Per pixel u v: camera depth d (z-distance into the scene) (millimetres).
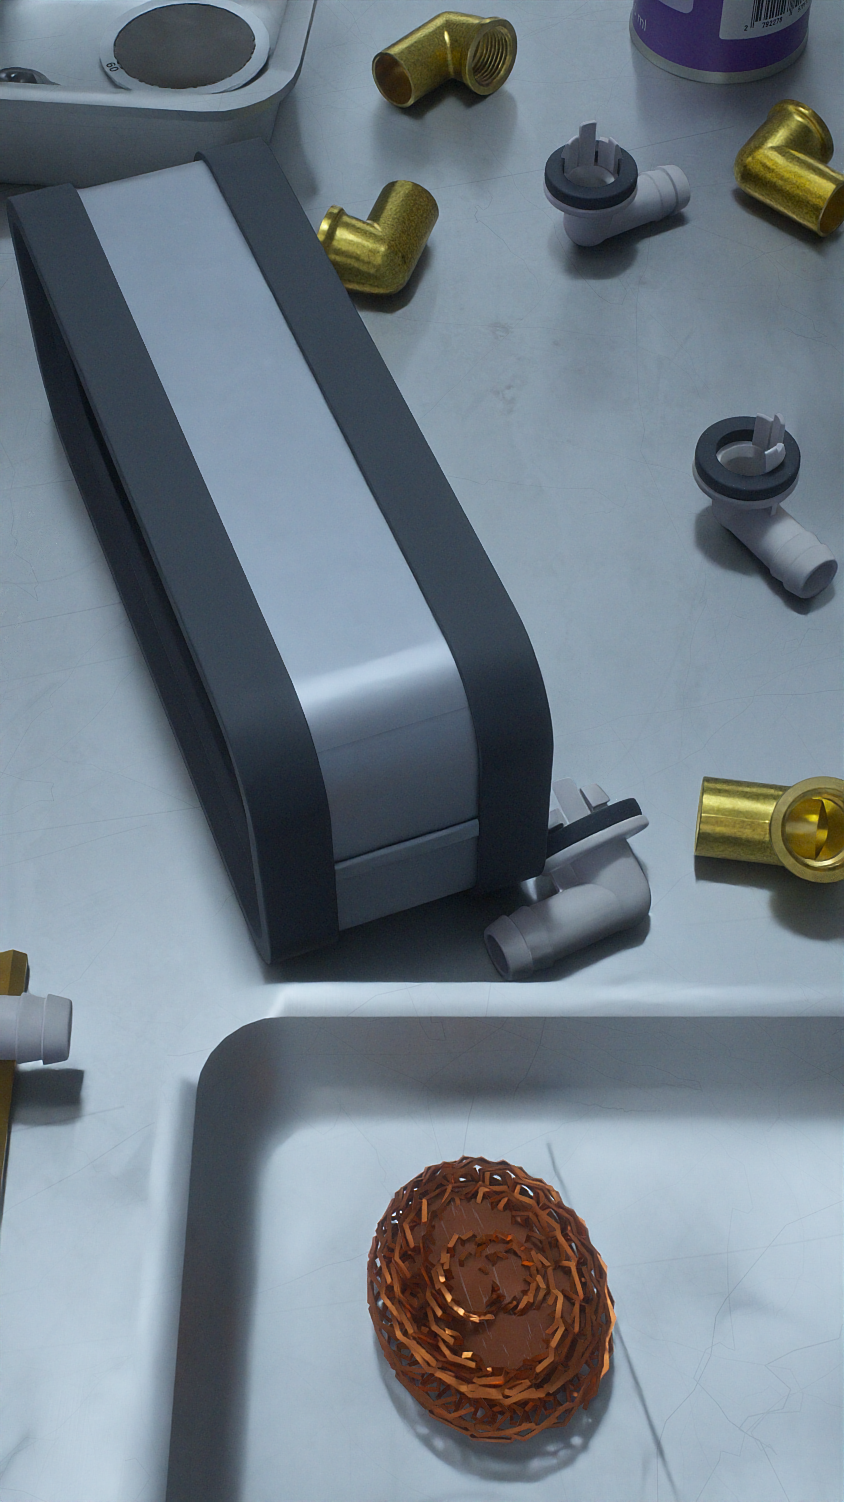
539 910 524
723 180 717
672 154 726
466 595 481
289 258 551
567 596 606
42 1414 464
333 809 474
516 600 605
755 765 569
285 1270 482
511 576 610
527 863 519
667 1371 468
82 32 767
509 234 701
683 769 569
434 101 744
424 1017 490
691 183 716
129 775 569
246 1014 490
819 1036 493
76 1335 475
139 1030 522
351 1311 477
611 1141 501
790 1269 482
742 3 723
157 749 574
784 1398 464
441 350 668
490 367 663
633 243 698
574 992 493
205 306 544
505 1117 504
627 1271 482
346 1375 468
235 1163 494
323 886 492
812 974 530
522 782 489
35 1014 490
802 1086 504
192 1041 486
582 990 494
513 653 474
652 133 733
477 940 537
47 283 546
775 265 691
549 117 738
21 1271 484
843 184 696
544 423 648
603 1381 467
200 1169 473
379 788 475
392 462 506
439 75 736
